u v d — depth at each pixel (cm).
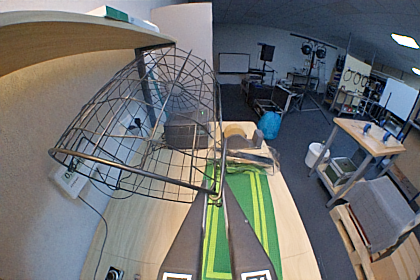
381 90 381.1
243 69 528.2
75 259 24.5
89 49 28.0
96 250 31.3
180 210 47.5
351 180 93.7
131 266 29.9
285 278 27.3
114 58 50.2
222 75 576.8
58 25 7.3
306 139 237.5
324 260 81.3
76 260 24.7
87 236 33.1
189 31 87.8
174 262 6.2
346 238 89.7
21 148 15.0
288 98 235.5
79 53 27.5
